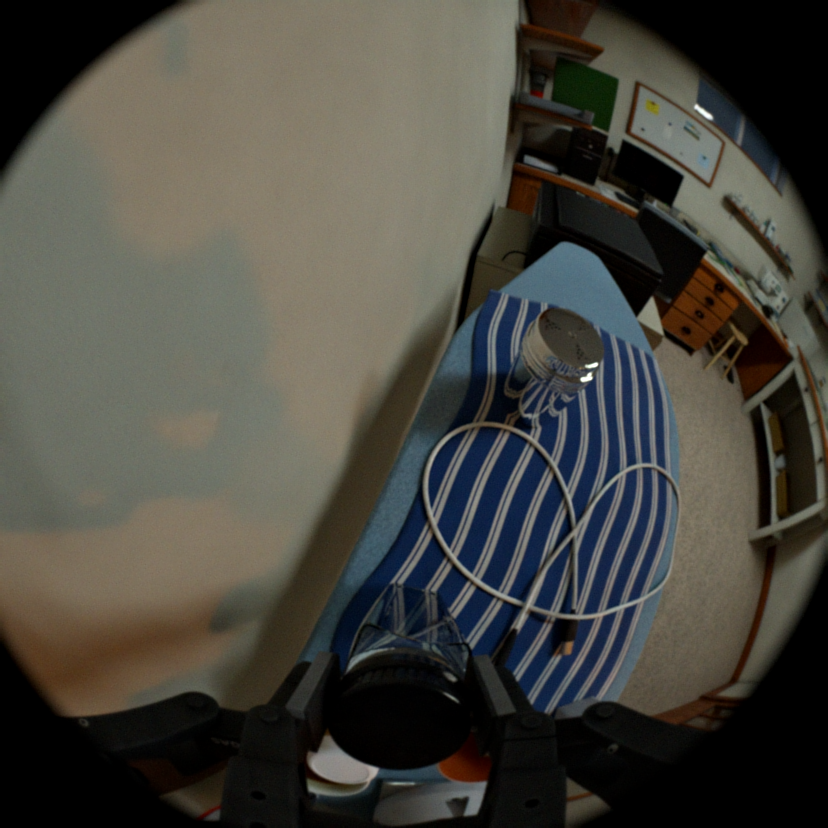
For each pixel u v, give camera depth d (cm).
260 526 19.3
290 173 9.9
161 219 5.9
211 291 9.5
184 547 11.7
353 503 44.6
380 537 23.7
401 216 22.7
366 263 20.8
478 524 23.7
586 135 77.4
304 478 24.3
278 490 20.5
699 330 116.3
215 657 15.5
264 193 9.4
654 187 89.1
